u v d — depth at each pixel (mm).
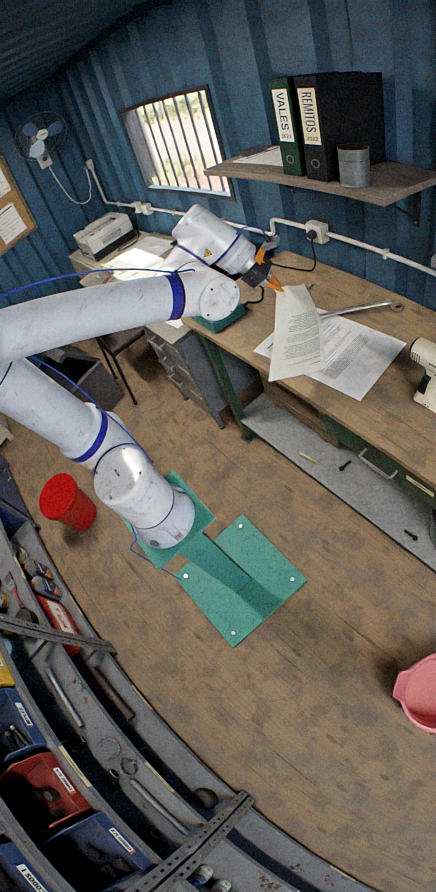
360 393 1149
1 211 1751
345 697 1522
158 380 2535
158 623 1762
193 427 2299
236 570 1626
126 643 1720
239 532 1939
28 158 1505
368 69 637
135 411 2428
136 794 953
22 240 2082
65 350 2027
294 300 966
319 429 1856
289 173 867
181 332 1618
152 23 662
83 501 1950
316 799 1289
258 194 1445
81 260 2345
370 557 1820
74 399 818
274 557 1859
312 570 1822
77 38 677
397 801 1241
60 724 1086
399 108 720
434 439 1050
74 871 488
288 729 1473
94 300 558
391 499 1732
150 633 1739
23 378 647
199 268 730
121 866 526
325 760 1385
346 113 672
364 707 1490
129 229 2261
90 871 516
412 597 1705
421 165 879
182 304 683
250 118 1034
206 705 1552
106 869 513
